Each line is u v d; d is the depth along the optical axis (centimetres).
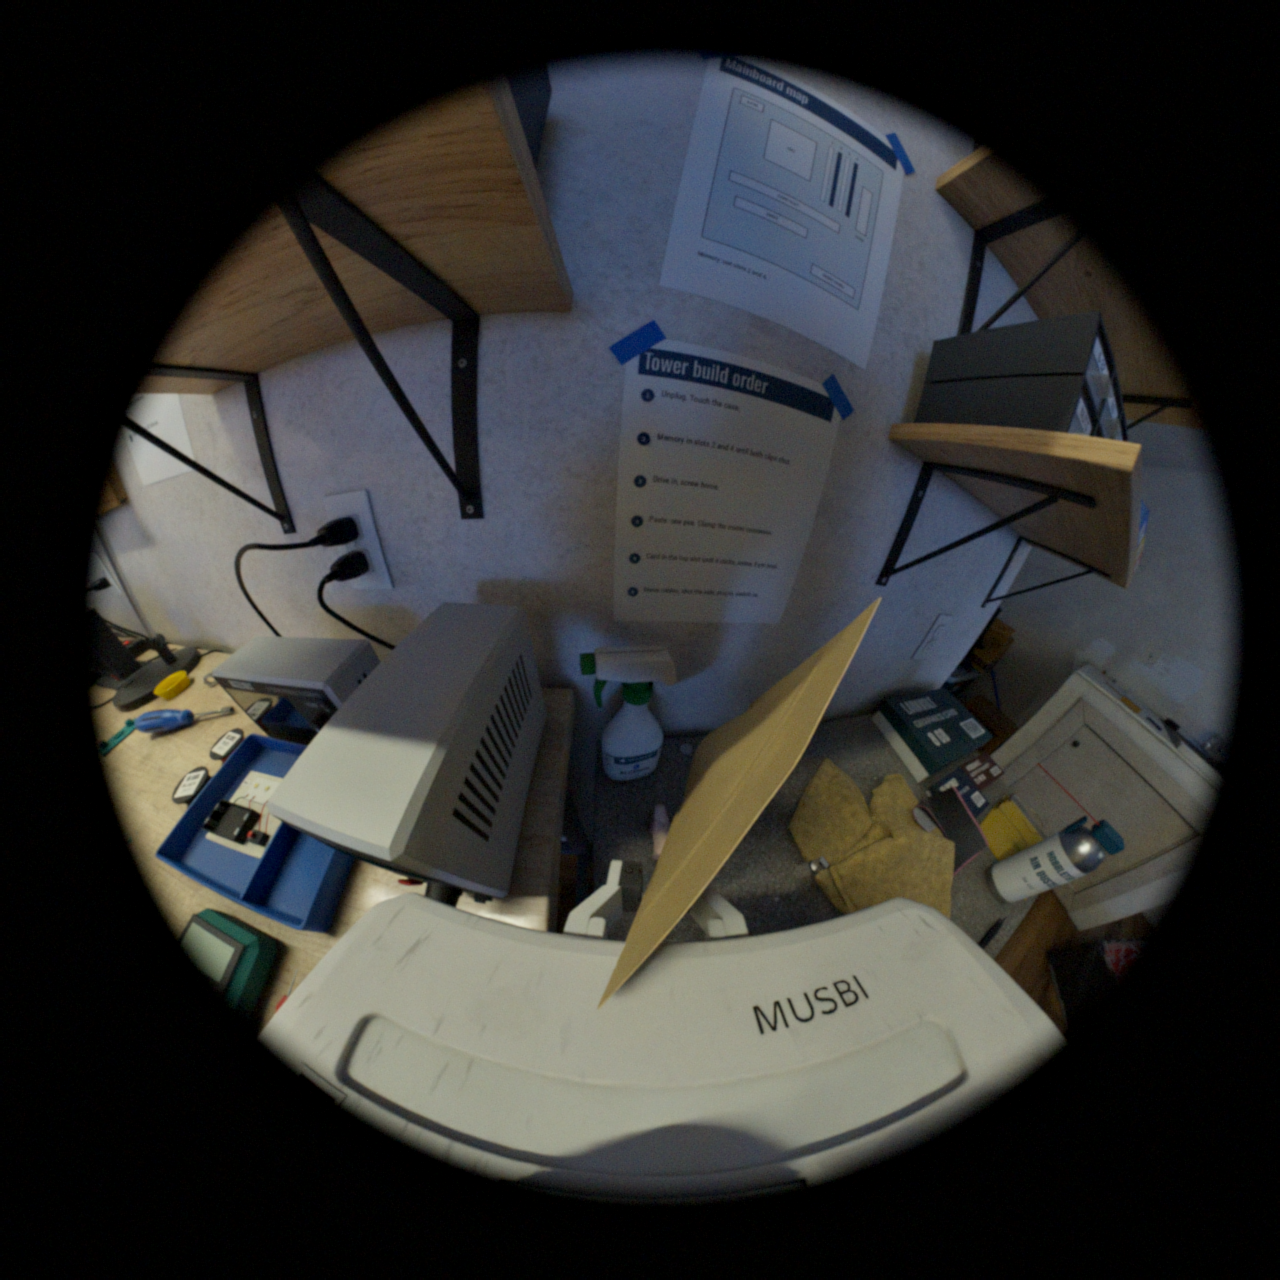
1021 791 73.0
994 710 128.9
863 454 22.5
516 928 5.3
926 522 27.9
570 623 29.8
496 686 15.8
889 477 24.1
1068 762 54.2
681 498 23.8
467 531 22.1
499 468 19.7
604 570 26.9
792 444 21.7
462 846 9.7
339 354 9.7
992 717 122.3
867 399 19.1
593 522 24.0
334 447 14.0
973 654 144.0
